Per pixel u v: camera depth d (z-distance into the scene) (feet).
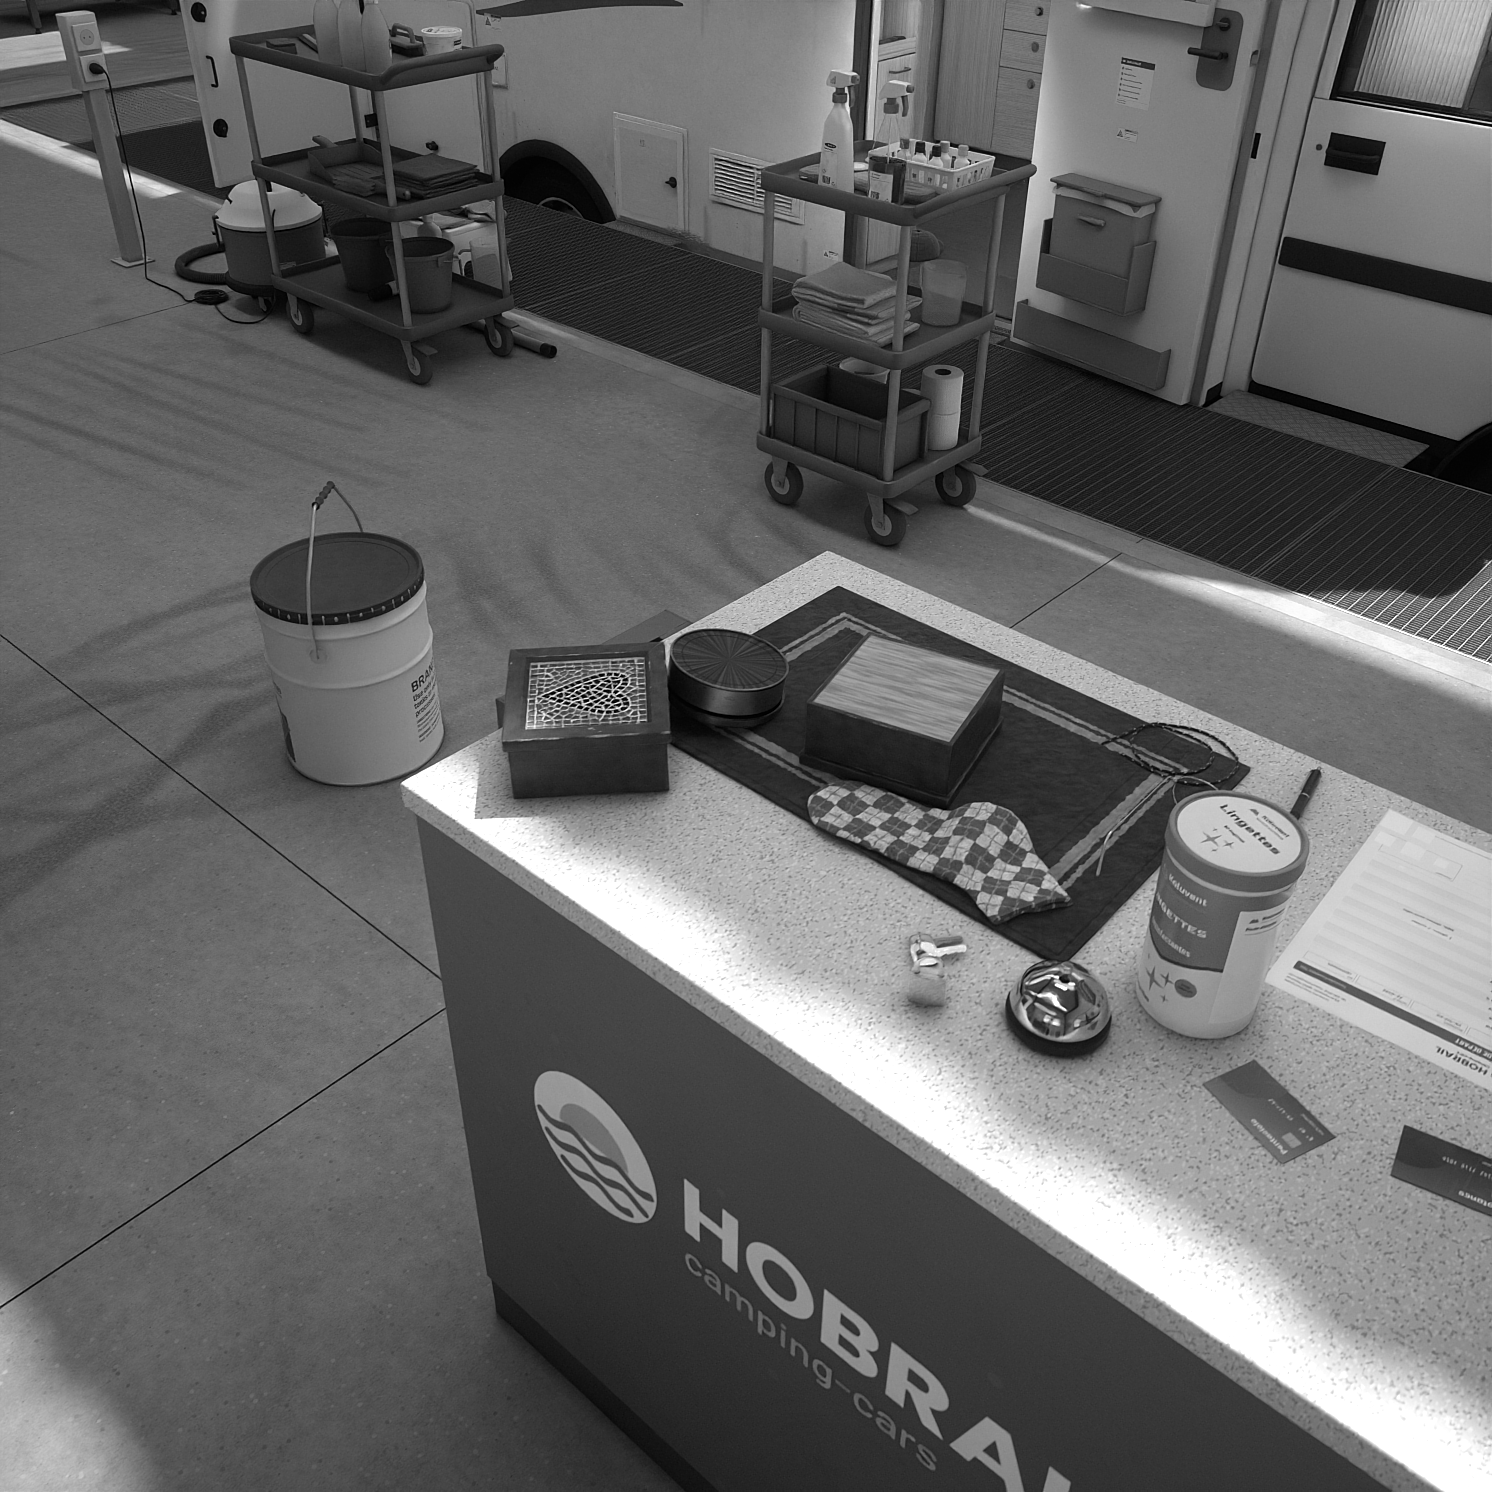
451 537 12.459
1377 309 14.058
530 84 20.002
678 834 4.523
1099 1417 3.649
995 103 21.477
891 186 10.770
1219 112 13.327
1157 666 10.916
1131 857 4.434
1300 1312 3.207
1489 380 13.644
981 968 4.062
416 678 9.469
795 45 16.775
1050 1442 3.852
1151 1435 3.532
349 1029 7.891
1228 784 4.736
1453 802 9.607
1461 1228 3.387
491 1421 6.117
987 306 11.998
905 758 4.589
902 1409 4.323
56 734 10.074
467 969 5.090
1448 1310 3.215
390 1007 8.025
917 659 4.882
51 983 8.148
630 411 14.665
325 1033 7.866
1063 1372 3.671
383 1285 6.631
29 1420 6.101
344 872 8.933
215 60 20.099
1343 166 13.699
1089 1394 3.635
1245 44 12.900
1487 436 15.438
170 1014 7.967
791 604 5.667
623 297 17.411
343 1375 6.277
